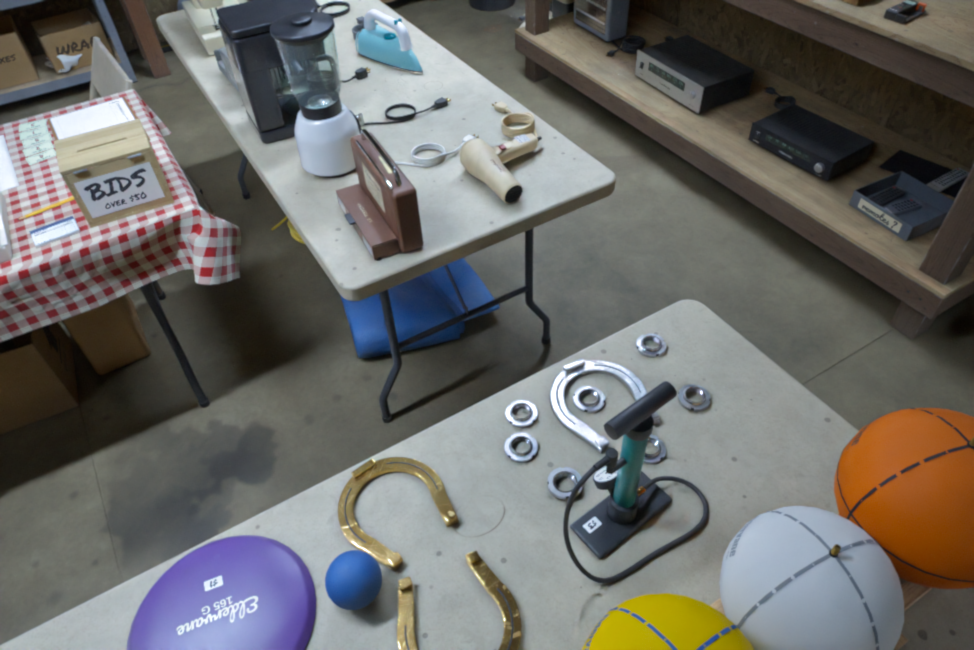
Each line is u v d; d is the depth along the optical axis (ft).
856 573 2.578
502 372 7.510
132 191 5.534
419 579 3.424
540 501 3.696
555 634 3.213
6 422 7.134
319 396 7.382
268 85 6.019
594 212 9.428
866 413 6.938
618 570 3.414
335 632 3.261
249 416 7.234
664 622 2.476
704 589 3.331
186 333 8.127
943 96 8.417
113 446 7.038
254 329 8.127
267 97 6.080
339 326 8.103
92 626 3.328
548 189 5.684
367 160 5.121
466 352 7.735
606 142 10.647
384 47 7.265
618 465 3.168
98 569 6.116
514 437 3.960
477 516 3.650
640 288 8.342
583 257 8.784
